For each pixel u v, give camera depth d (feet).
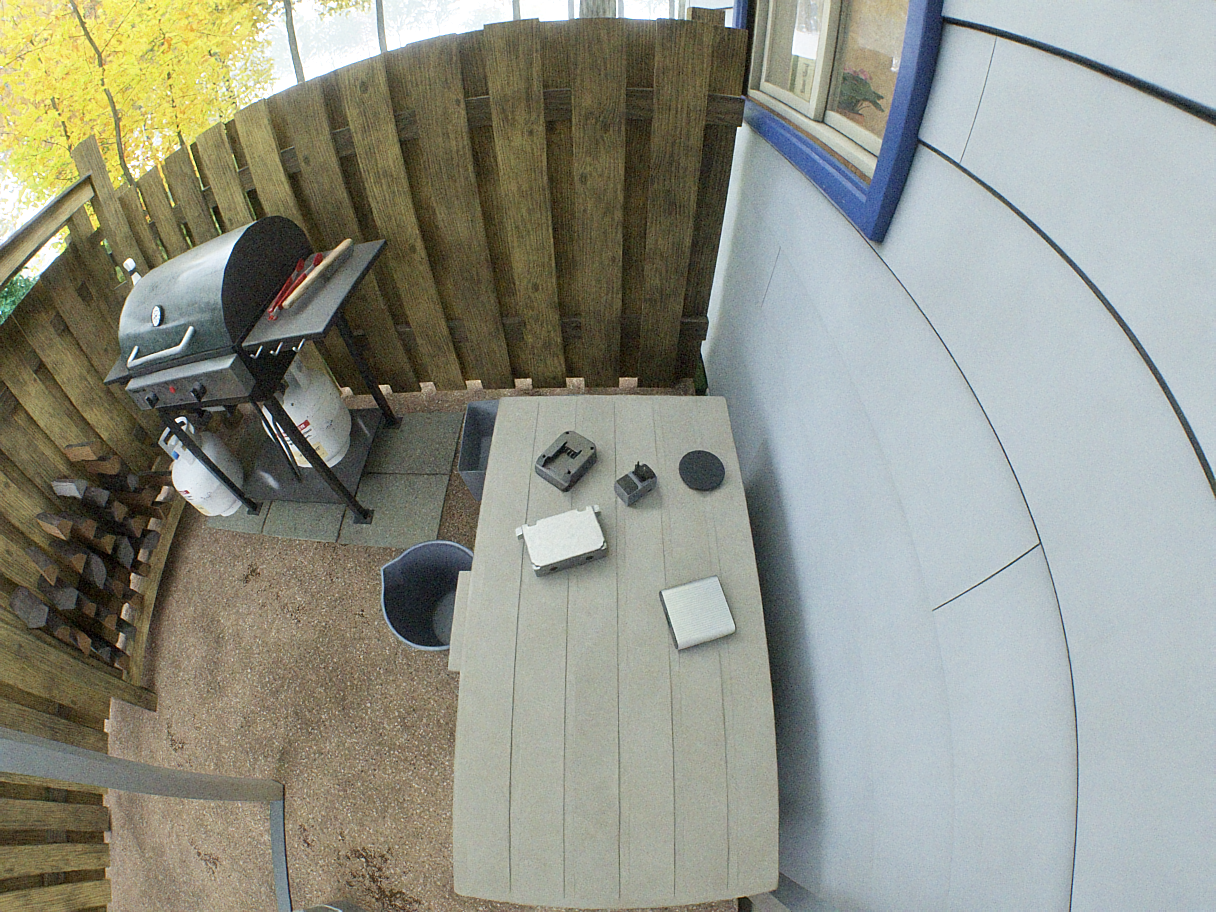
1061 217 0.652
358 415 5.287
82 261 2.321
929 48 0.863
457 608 2.532
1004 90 0.649
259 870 2.041
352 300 4.466
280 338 2.544
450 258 4.157
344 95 2.508
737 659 2.280
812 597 2.665
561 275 4.607
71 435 2.668
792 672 2.862
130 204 2.412
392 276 4.459
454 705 3.658
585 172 3.465
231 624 3.856
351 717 3.466
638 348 5.503
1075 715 0.567
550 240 4.057
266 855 2.216
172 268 2.331
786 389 3.241
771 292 3.390
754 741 1.995
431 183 3.436
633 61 2.701
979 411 1.250
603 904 1.447
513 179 3.490
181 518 4.646
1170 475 0.385
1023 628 0.923
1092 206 0.507
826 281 2.415
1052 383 0.856
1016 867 0.451
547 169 3.429
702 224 4.069
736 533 2.745
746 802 1.787
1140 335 0.455
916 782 1.238
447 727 3.522
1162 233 0.280
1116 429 0.595
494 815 1.753
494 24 2.231
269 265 2.788
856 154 1.912
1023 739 0.749
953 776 1.034
